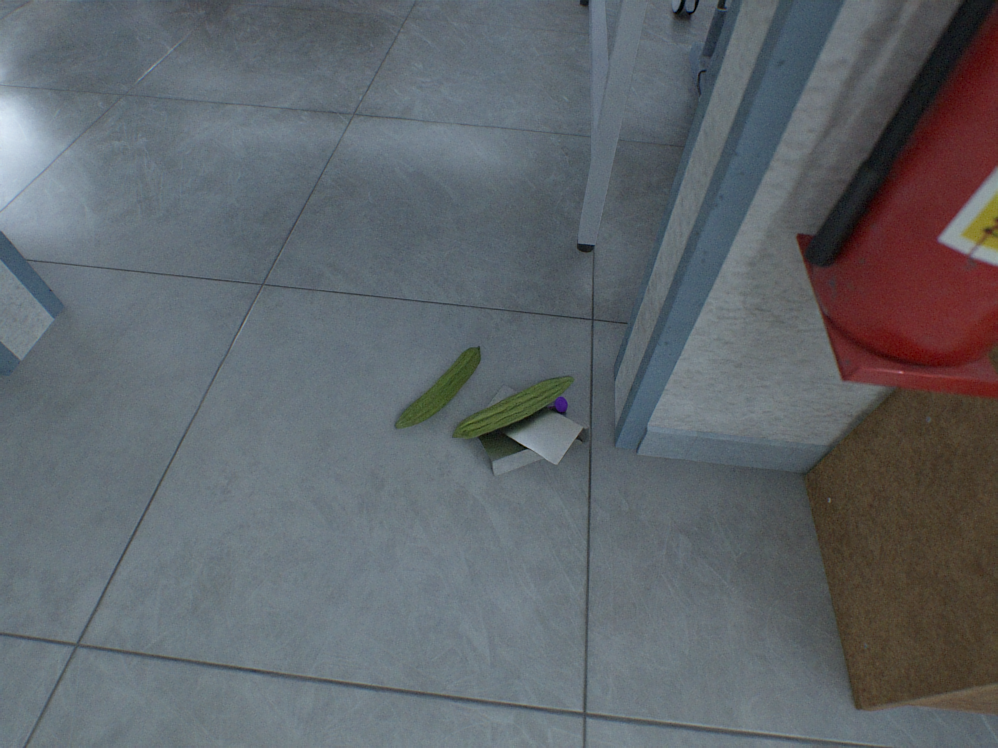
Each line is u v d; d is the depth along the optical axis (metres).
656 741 0.610
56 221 1.086
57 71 1.448
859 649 0.643
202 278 1.008
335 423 0.838
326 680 0.632
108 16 1.663
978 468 0.505
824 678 0.655
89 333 0.920
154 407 0.840
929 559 0.552
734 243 0.515
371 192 1.182
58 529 0.721
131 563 0.700
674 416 0.754
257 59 1.527
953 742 0.619
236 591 0.686
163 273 1.012
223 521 0.738
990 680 0.466
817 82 0.394
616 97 0.844
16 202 1.117
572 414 0.842
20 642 0.639
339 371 0.896
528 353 0.935
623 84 0.828
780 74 0.391
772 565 0.735
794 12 0.359
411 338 0.944
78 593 0.675
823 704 0.638
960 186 0.309
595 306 1.008
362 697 0.623
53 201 1.123
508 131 1.351
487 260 1.069
